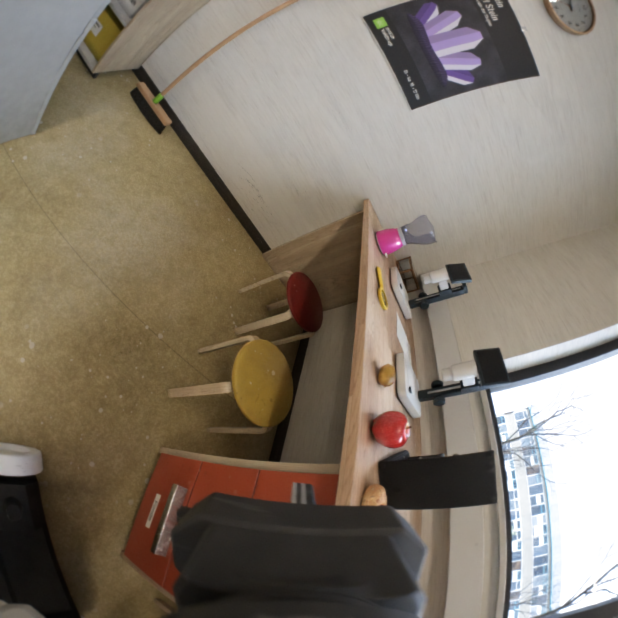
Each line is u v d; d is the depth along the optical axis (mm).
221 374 1122
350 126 1081
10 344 424
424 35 719
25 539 192
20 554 159
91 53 595
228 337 1224
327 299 1812
